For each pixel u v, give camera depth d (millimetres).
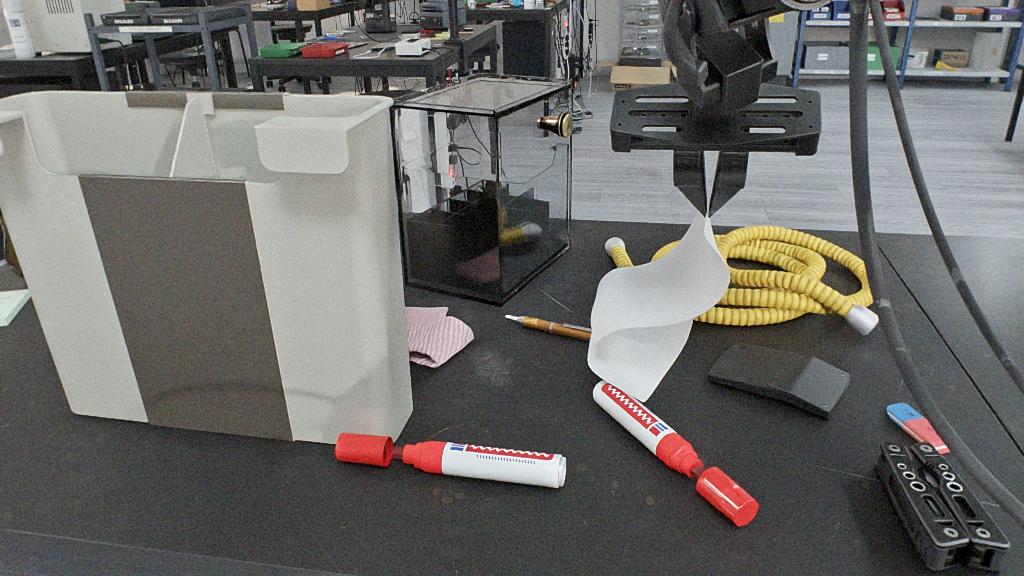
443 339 703
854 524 499
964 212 3188
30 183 535
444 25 3272
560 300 816
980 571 459
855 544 482
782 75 5745
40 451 587
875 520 502
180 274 543
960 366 677
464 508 521
